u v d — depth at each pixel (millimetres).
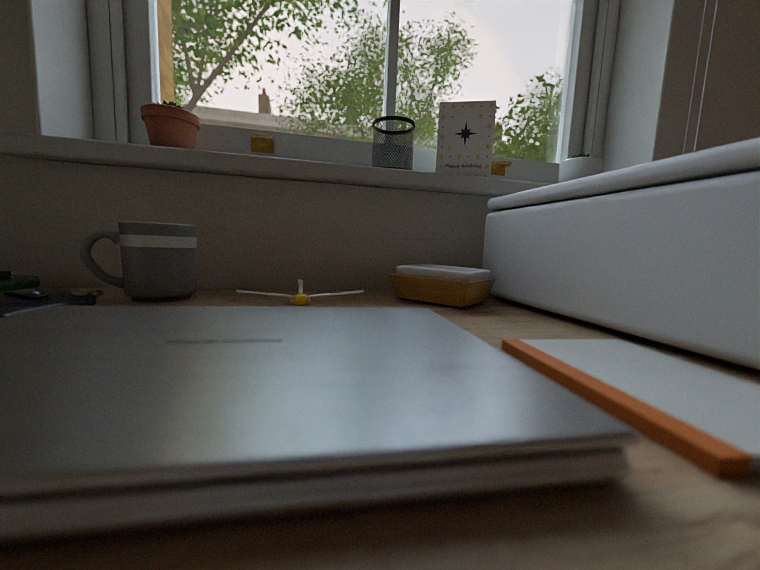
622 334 328
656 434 140
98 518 82
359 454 93
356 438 99
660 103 698
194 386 130
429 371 155
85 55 563
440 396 129
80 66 551
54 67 493
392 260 609
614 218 312
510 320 373
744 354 220
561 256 375
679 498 108
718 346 234
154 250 379
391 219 599
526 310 440
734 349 225
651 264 279
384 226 598
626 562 85
